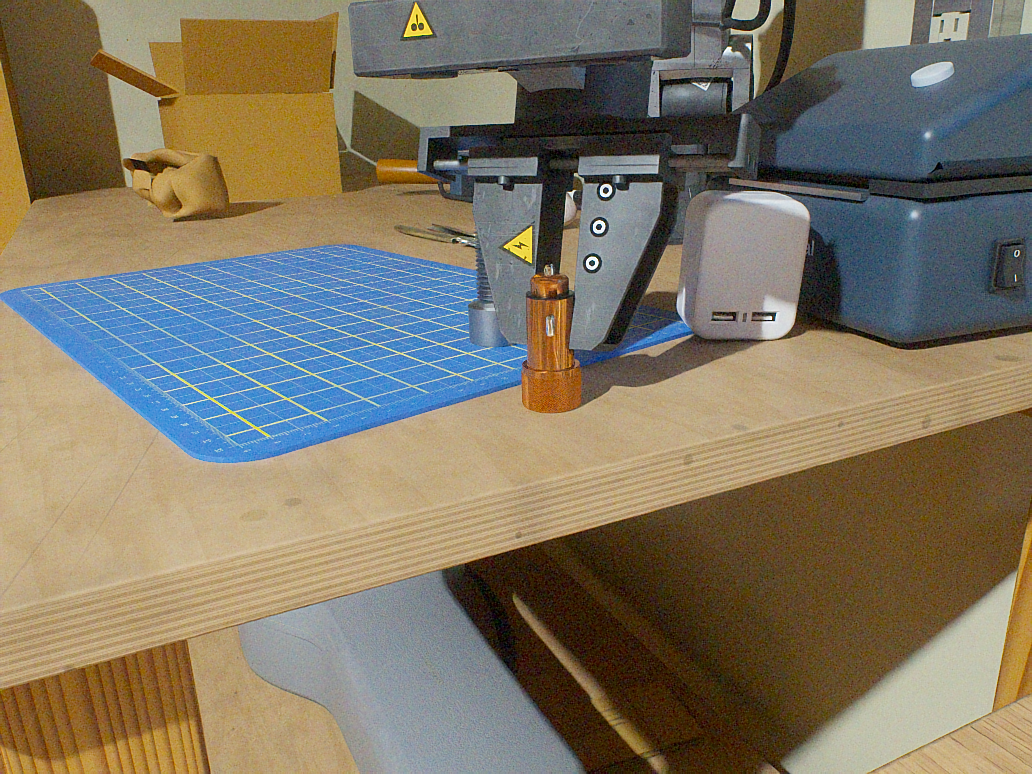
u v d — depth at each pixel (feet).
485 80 4.959
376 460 1.032
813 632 3.186
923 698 2.760
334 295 1.920
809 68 1.801
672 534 3.953
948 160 1.275
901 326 1.357
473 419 1.157
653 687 3.707
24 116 4.968
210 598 0.824
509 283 1.196
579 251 1.145
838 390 1.225
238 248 2.685
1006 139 1.302
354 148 5.867
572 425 1.125
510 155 1.167
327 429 1.115
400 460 1.030
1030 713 1.089
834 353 1.401
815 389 1.233
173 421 1.162
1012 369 1.304
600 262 1.131
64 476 1.015
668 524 3.970
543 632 4.195
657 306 1.758
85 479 1.005
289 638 3.668
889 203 1.346
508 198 1.195
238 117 4.017
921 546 2.666
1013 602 2.044
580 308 1.147
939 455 2.549
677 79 2.424
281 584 0.853
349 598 3.597
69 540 0.860
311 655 3.625
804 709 3.307
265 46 3.876
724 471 1.087
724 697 3.789
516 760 2.679
